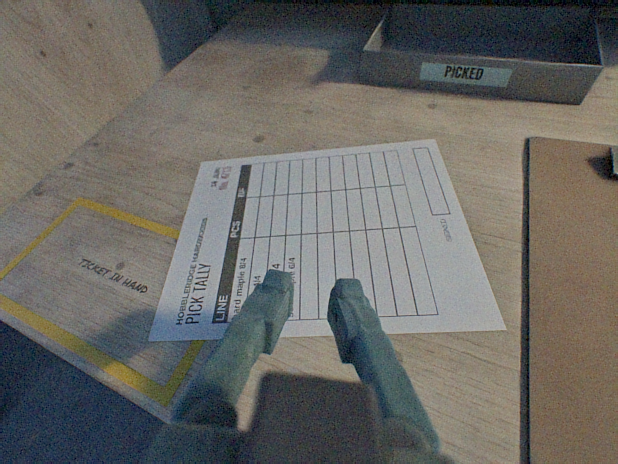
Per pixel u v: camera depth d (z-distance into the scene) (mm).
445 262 265
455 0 552
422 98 406
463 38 474
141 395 235
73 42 521
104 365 252
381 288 259
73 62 528
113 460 985
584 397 196
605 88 370
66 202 378
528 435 189
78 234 343
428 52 464
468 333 230
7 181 487
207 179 367
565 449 183
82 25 526
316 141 383
